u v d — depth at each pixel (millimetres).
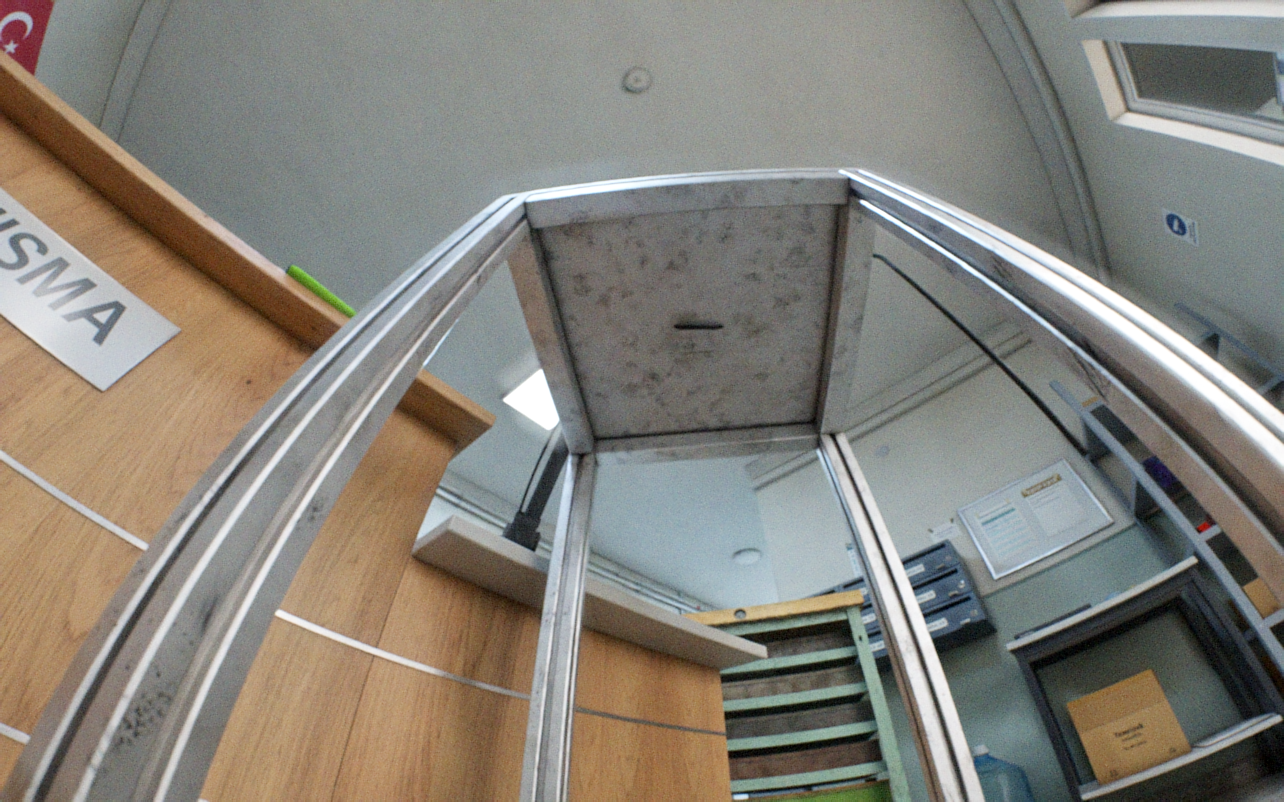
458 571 622
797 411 758
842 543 2530
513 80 1669
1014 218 2099
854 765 1056
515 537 988
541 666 475
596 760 591
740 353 678
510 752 511
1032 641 1240
